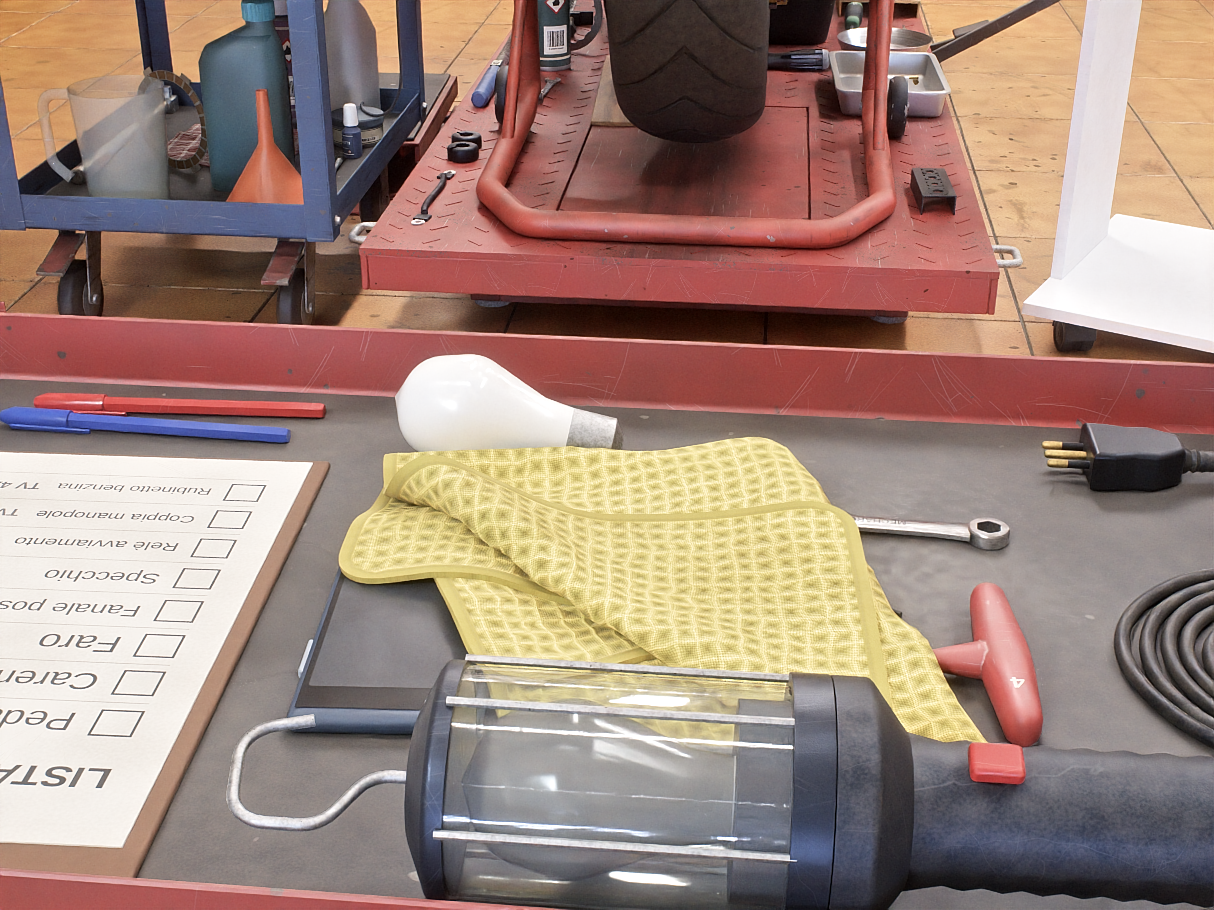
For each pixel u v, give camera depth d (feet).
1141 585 2.276
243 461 2.567
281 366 2.836
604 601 2.100
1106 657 2.118
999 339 6.923
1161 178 8.926
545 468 2.479
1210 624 2.188
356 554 2.261
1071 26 12.255
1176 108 10.207
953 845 1.579
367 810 1.842
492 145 7.147
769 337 6.934
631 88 6.186
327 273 7.593
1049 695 2.043
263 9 6.601
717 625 2.069
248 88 6.706
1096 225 7.143
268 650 2.126
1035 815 1.576
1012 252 6.182
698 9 5.780
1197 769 1.608
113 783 1.858
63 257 6.623
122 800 1.831
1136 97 10.439
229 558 2.303
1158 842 1.567
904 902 1.712
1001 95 10.472
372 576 2.208
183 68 11.028
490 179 6.371
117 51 11.453
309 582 2.276
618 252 5.947
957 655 2.051
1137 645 2.143
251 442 2.662
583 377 2.788
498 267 5.962
